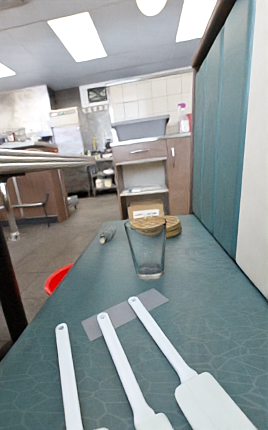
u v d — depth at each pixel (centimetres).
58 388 24.4
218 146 53.2
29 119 518.5
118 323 33.1
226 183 48.2
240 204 40.9
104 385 24.1
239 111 40.3
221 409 19.7
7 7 252.7
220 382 22.9
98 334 31.5
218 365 24.8
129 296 39.6
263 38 31.4
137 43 368.5
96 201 441.6
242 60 38.5
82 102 535.5
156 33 346.0
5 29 294.0
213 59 55.4
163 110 222.5
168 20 317.0
